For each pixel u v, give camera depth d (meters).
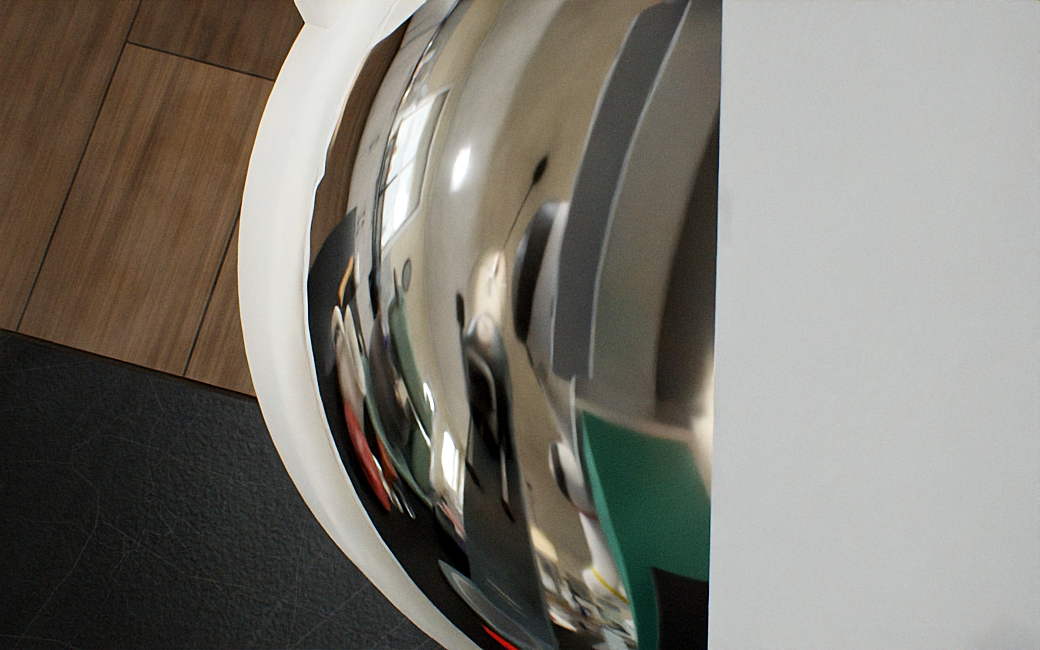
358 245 0.146
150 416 0.396
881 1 0.060
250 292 0.172
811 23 0.065
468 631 0.157
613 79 0.139
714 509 0.072
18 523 0.387
